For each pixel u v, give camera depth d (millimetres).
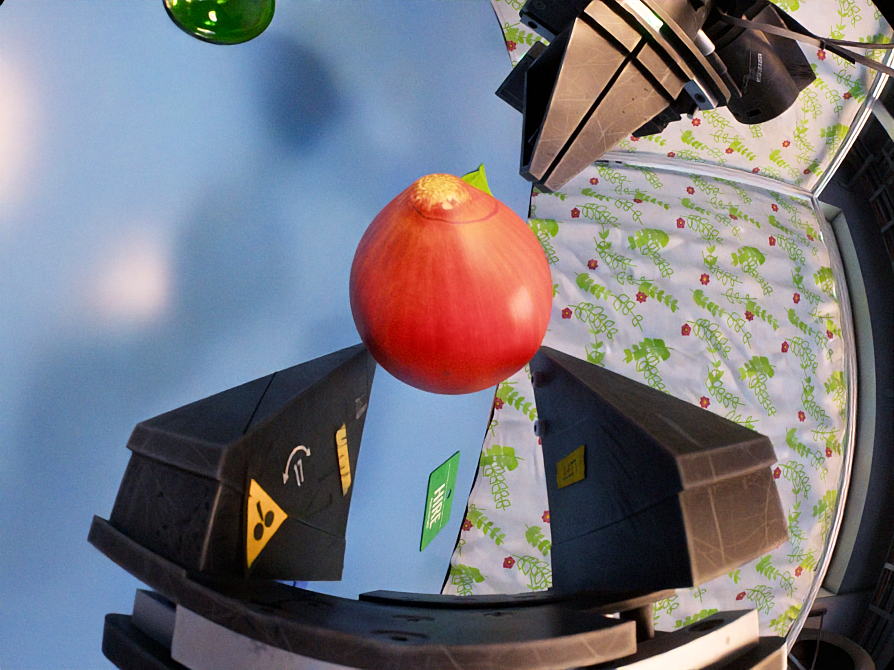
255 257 153
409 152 265
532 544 561
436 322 77
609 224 674
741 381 467
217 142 113
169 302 112
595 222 695
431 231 71
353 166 206
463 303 75
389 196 252
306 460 63
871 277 612
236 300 147
